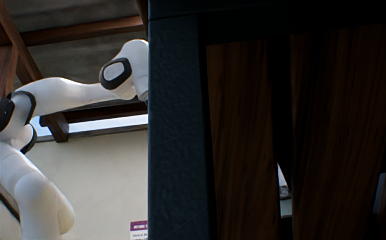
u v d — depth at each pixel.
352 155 0.498
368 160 0.505
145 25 0.370
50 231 1.656
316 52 0.394
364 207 0.574
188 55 0.310
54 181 3.813
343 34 0.381
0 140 1.897
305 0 0.321
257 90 0.425
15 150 1.861
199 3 0.330
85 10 3.351
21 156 1.841
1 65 3.129
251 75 0.411
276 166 0.510
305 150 0.489
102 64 3.666
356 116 0.453
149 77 0.307
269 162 0.503
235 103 0.436
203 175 0.270
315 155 0.496
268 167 0.509
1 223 3.345
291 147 0.495
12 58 3.172
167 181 0.271
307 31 0.341
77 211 3.665
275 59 0.435
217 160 0.498
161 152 0.280
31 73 3.429
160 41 0.319
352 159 0.503
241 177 0.521
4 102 1.876
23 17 3.378
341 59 0.400
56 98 1.886
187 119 0.288
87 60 3.663
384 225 0.608
